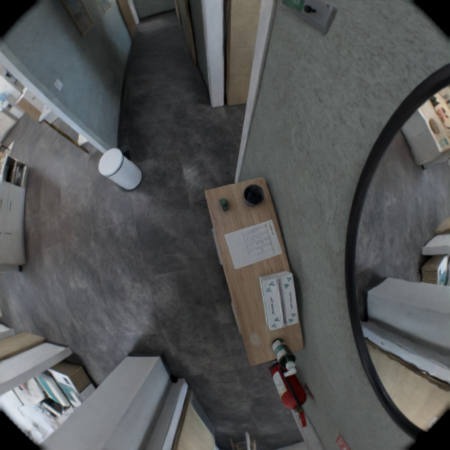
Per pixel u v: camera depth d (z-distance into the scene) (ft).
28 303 4.670
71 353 4.410
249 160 3.099
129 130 5.691
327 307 1.405
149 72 6.184
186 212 5.278
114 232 5.196
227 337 4.793
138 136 5.644
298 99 1.059
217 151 5.534
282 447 3.636
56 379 3.009
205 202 5.317
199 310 4.909
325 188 1.146
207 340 4.776
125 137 5.651
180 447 1.767
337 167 0.942
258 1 1.670
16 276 4.828
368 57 0.345
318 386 1.606
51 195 5.389
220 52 3.366
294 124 1.268
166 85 6.000
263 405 4.332
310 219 1.497
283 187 1.939
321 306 1.533
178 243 5.162
